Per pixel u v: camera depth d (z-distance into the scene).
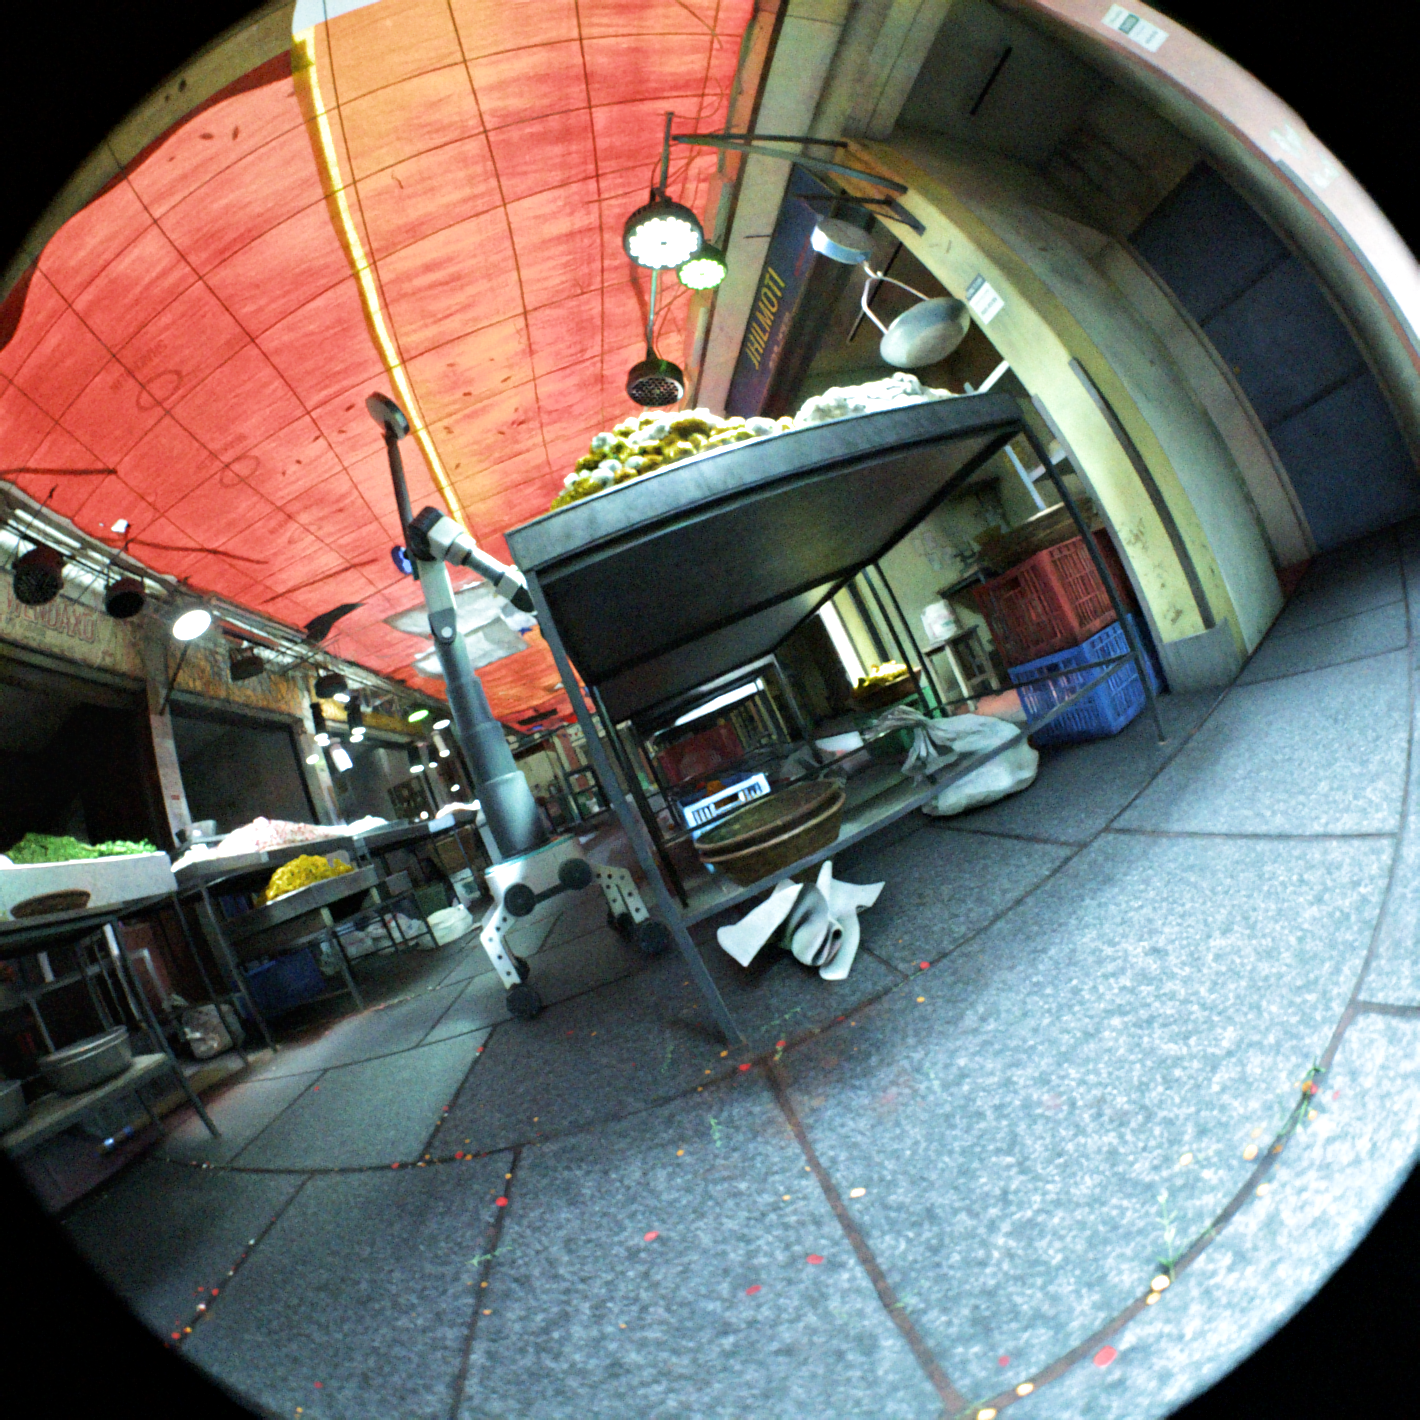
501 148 0.927
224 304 0.842
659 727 4.181
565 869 1.307
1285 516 1.357
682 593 1.308
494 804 1.374
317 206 0.755
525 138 0.923
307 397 1.569
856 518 1.335
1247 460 1.458
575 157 1.099
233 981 1.804
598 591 1.020
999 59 0.631
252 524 2.037
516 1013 1.126
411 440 2.265
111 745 1.969
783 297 2.051
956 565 3.431
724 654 2.791
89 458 0.818
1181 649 1.093
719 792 2.216
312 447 1.855
